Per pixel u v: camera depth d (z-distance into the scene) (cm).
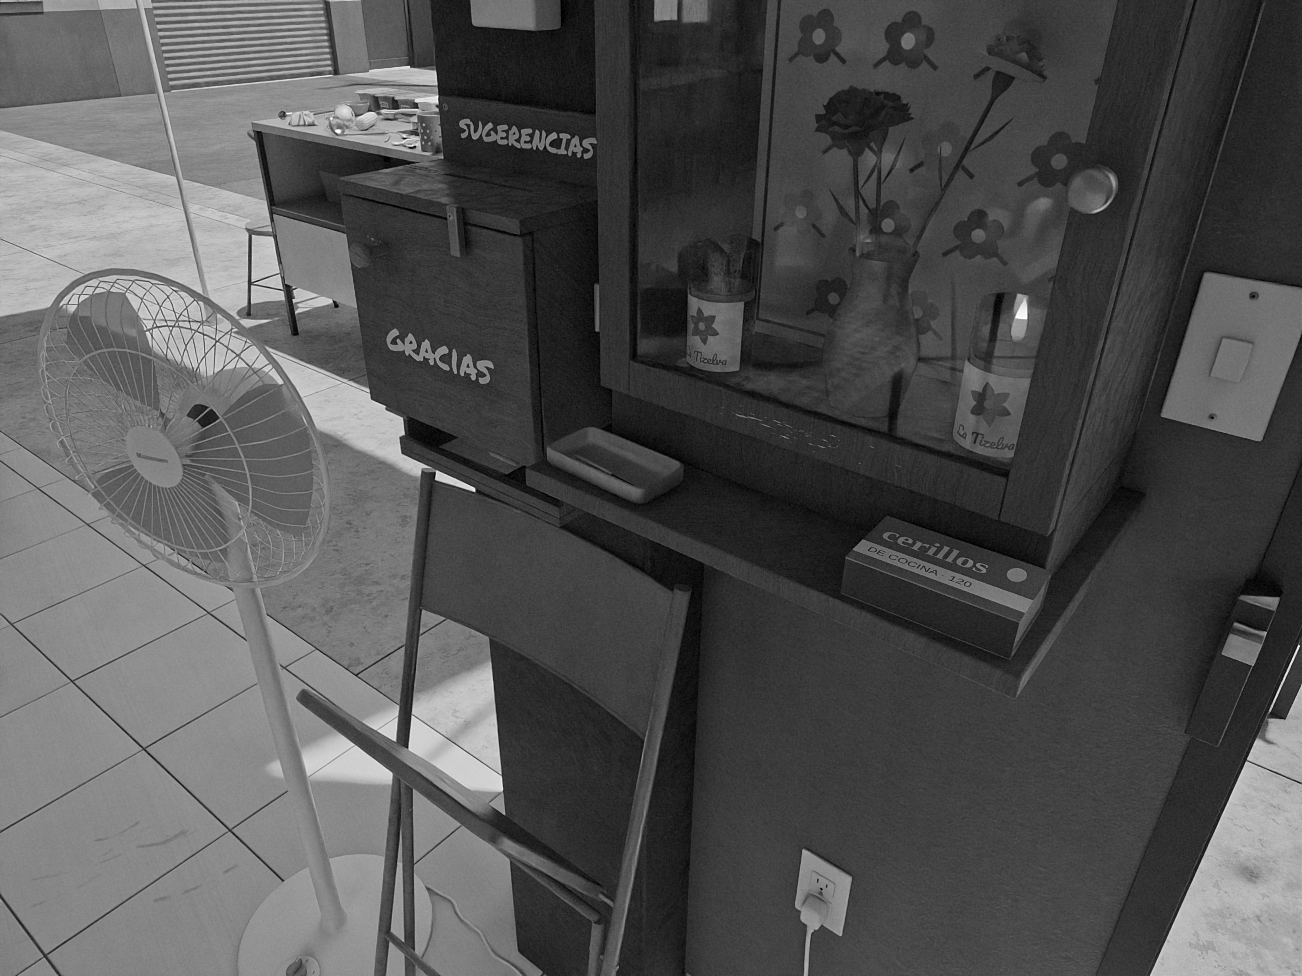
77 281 105.6
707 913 141.0
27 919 167.6
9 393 364.4
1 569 261.5
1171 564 77.5
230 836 183.5
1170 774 84.8
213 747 203.9
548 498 91.4
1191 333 69.6
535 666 124.2
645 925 133.3
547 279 78.6
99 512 288.2
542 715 127.8
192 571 123.6
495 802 191.4
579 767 126.9
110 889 173.0
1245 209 65.0
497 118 88.9
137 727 209.0
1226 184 65.1
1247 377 68.4
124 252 534.0
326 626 240.6
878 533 65.0
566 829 135.7
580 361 85.4
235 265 513.8
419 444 101.2
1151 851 88.8
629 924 134.8
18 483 303.4
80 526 281.2
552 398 84.0
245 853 180.1
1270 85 61.5
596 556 105.8
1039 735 92.0
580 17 80.2
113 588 254.2
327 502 108.5
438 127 319.3
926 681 98.2
